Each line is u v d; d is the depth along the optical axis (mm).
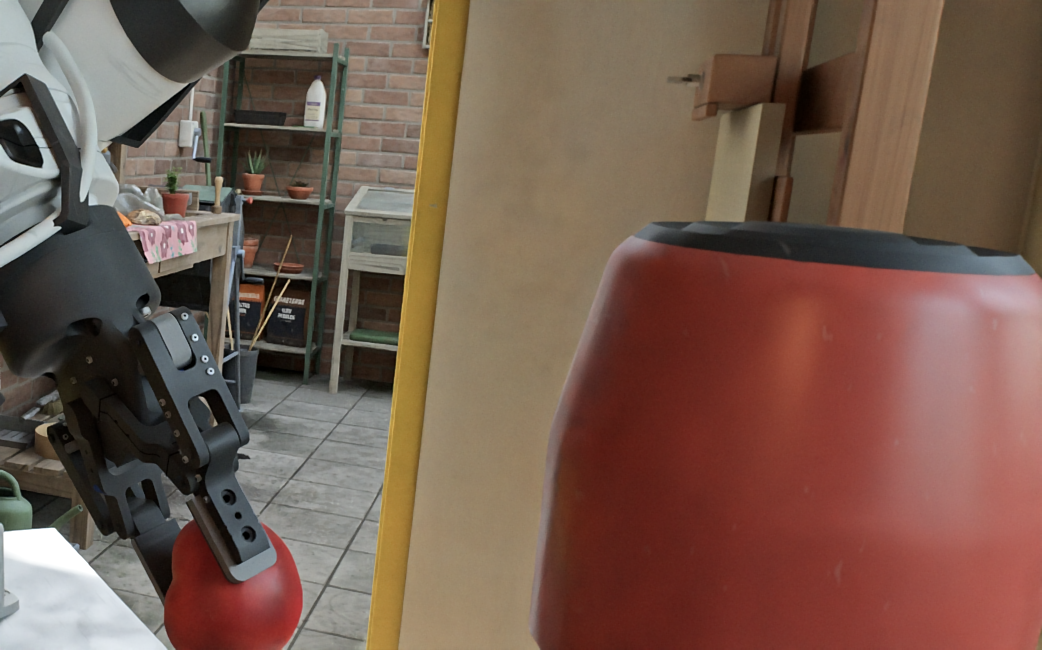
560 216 1582
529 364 1624
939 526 204
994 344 206
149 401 479
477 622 1702
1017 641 215
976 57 1390
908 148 857
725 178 1172
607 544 236
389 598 1764
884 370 206
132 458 507
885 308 206
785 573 211
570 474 247
